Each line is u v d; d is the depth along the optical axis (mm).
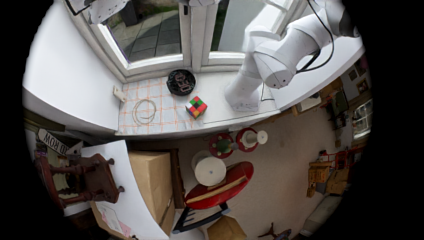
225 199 483
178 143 1296
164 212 408
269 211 844
